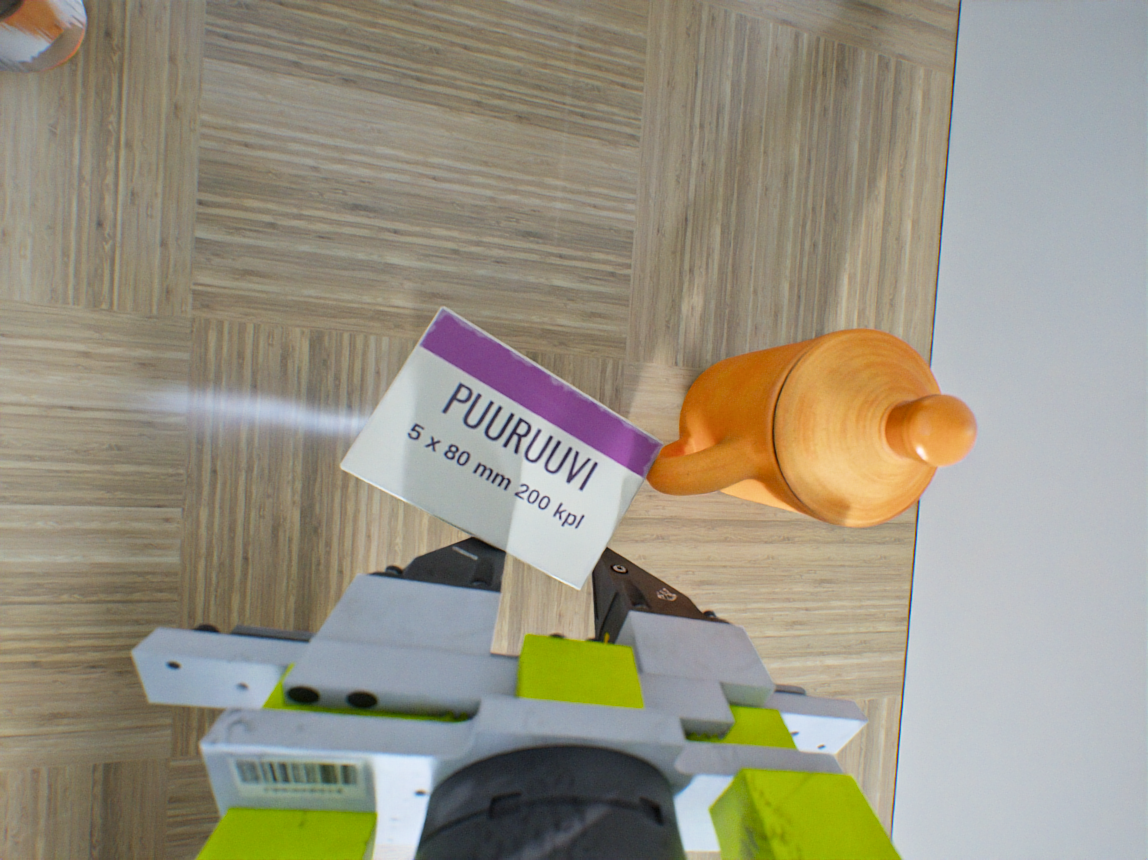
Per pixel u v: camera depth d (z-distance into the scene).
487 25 0.193
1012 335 0.209
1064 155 0.193
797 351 0.140
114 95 0.166
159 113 0.169
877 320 0.242
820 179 0.231
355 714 0.079
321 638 0.083
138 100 0.167
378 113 0.185
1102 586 0.171
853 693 0.247
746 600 0.230
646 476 0.162
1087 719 0.173
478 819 0.062
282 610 0.184
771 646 0.235
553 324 0.204
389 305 0.189
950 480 0.234
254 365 0.179
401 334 0.190
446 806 0.067
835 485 0.134
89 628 0.170
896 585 0.251
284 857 0.068
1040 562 0.192
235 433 0.178
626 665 0.085
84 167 0.165
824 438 0.130
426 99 0.189
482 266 0.196
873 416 0.125
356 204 0.185
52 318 0.164
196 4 0.170
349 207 0.184
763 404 0.141
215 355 0.176
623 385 0.212
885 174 0.240
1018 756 0.195
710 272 0.220
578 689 0.077
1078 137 0.188
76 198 0.164
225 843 0.068
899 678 0.253
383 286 0.188
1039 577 0.192
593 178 0.206
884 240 0.241
